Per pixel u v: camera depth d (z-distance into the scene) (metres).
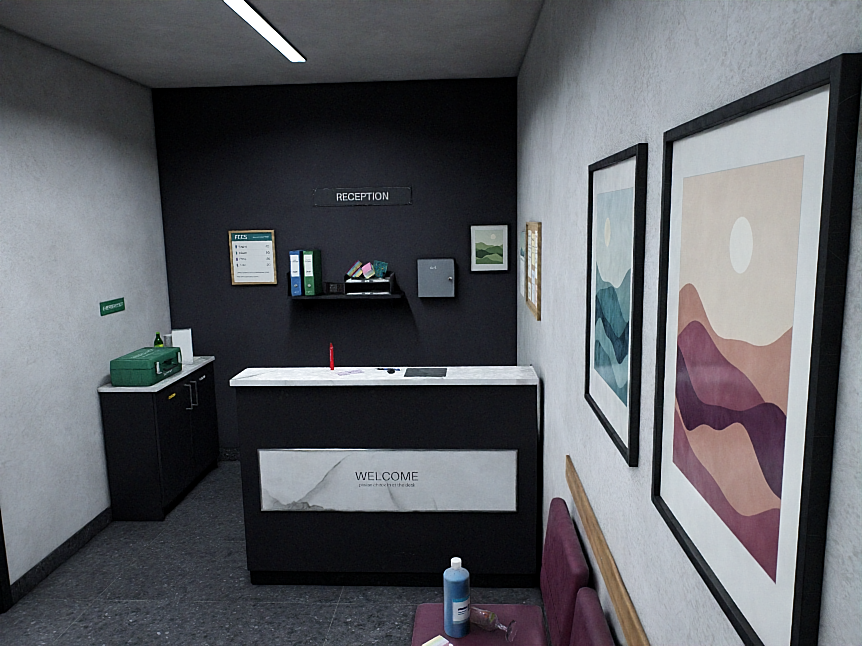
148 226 4.591
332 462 3.165
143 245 4.518
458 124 4.581
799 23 0.688
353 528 3.221
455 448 3.128
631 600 1.438
